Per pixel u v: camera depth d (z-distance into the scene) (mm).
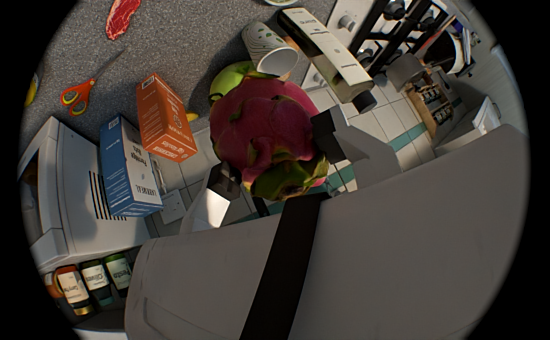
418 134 721
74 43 103
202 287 51
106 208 290
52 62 86
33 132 124
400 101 755
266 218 53
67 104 171
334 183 598
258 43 267
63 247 122
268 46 258
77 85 168
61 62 104
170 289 59
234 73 322
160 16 180
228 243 55
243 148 97
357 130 60
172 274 63
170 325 51
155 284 68
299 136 82
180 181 536
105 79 211
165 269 68
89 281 202
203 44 284
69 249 134
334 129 67
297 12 266
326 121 72
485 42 429
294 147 80
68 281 142
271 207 554
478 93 758
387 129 691
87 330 116
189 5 190
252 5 243
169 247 75
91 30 112
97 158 307
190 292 52
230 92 113
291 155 78
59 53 89
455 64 523
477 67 649
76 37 98
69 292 129
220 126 110
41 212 107
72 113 196
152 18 174
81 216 197
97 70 182
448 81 985
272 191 79
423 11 282
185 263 62
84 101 207
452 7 263
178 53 273
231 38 302
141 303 67
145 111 263
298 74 531
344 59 241
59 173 162
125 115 325
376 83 757
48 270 119
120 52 186
